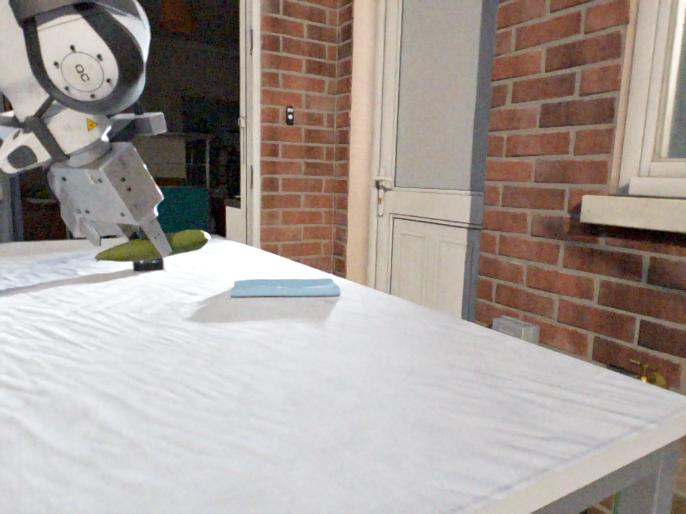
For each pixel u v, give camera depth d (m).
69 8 0.444
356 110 2.285
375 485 0.326
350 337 0.623
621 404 0.455
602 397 0.469
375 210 2.357
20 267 1.000
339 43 2.310
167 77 6.484
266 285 0.857
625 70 1.219
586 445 0.382
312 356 0.554
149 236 0.706
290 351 0.568
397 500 0.311
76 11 0.446
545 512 0.367
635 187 1.204
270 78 2.192
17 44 0.516
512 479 0.336
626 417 0.430
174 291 0.836
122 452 0.356
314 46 2.271
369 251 2.417
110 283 0.881
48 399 0.434
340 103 2.328
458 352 0.579
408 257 2.215
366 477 0.334
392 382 0.490
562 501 0.377
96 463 0.341
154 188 0.679
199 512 0.295
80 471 0.332
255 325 0.661
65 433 0.379
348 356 0.557
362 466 0.347
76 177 0.635
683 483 1.142
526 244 1.476
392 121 2.236
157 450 0.359
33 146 0.581
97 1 0.453
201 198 3.865
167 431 0.386
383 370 0.519
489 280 1.609
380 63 2.252
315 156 2.356
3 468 0.333
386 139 2.277
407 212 2.178
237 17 5.499
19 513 0.290
